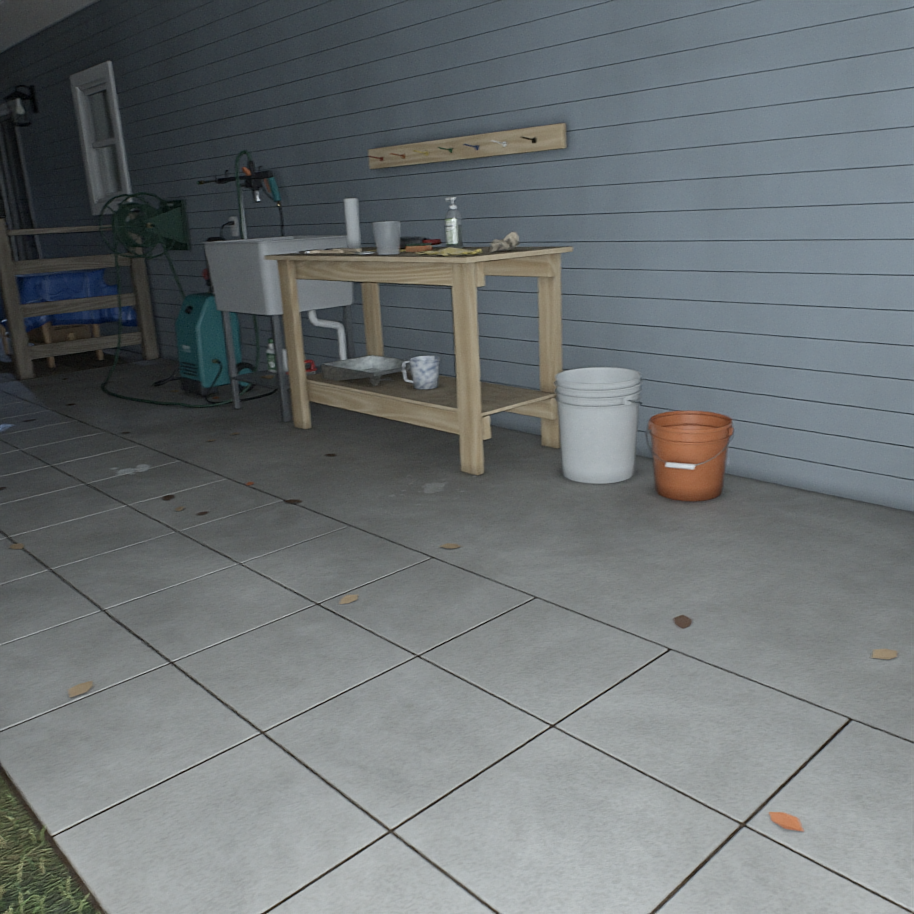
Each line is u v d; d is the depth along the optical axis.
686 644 1.922
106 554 2.617
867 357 2.630
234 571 2.443
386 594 2.248
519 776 1.506
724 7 2.706
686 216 2.969
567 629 2.016
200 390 4.837
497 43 3.401
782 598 2.116
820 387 2.760
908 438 2.596
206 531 2.768
